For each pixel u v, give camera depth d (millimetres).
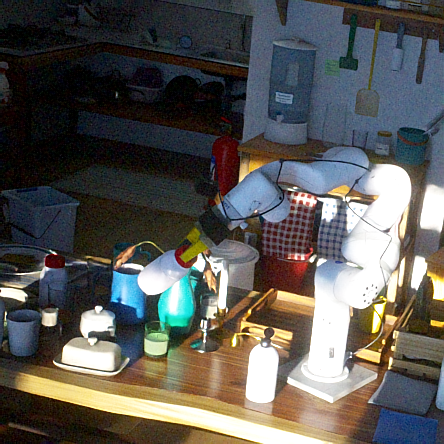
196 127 6600
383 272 2477
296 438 2319
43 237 4919
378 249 2471
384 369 2718
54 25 6877
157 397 2383
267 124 4646
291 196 4418
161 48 6612
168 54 6471
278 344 2770
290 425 2349
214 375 2535
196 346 2663
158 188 6541
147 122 6653
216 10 7006
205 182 2242
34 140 7064
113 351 2458
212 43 7084
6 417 2923
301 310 3007
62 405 3231
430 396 2582
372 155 4661
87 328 2577
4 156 5769
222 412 2360
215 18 7025
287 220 4454
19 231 4990
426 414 2504
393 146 4757
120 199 6197
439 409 2541
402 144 4573
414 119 4699
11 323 2436
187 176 6808
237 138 6571
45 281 2695
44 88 7002
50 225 4925
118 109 6715
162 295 2697
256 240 5034
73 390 2381
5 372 2409
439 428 2444
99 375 2441
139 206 6151
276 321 2900
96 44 6442
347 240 2533
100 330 2580
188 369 2545
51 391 2395
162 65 7213
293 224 4455
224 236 2267
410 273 4936
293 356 2711
